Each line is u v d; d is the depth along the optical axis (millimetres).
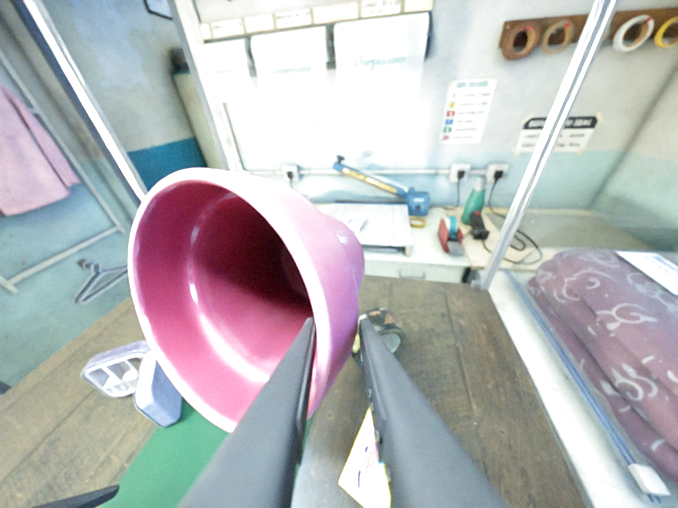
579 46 314
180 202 122
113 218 1681
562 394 474
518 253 888
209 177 90
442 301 561
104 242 1652
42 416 388
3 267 1193
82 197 1511
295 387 68
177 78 2094
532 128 1013
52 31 441
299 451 61
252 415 58
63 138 1398
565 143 1022
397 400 63
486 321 505
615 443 358
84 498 188
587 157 1038
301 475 312
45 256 1352
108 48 1592
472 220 1023
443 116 1048
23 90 1207
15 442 357
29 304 1296
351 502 288
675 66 819
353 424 359
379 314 408
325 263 88
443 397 384
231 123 1239
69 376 447
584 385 432
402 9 856
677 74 819
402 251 942
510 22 827
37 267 1308
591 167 1058
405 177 1244
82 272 1534
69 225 1454
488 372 414
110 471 324
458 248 861
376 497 284
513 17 827
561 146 1032
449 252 912
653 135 891
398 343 426
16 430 371
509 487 291
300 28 955
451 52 916
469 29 867
